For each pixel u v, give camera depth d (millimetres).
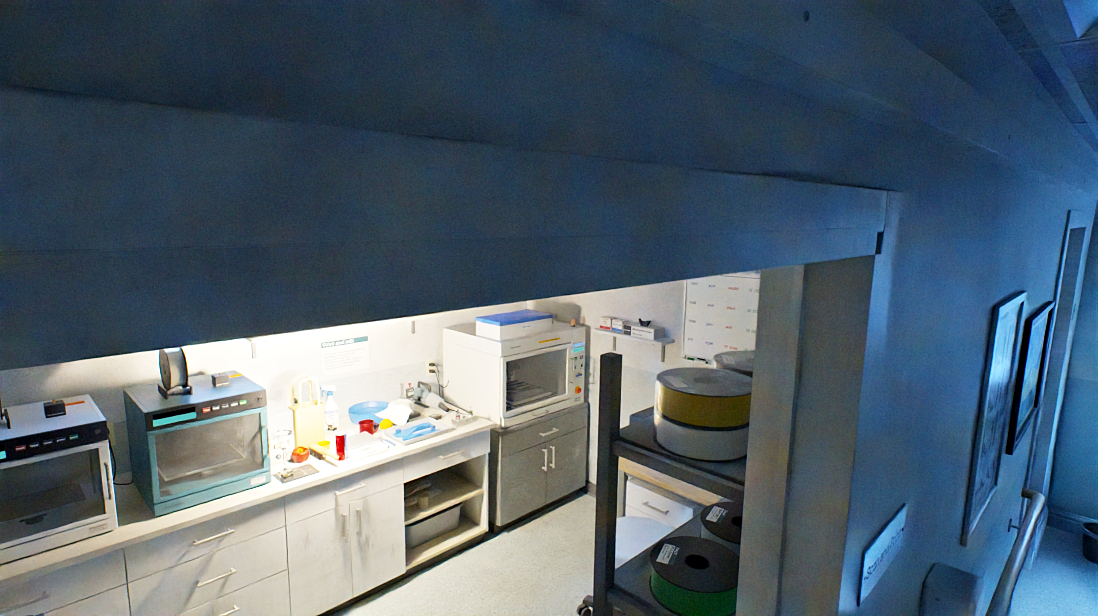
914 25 742
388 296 251
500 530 3820
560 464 4072
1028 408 2300
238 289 208
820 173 593
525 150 296
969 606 1189
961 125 797
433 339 4021
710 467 1094
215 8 203
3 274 165
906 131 754
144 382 2858
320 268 228
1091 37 1017
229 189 203
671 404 1147
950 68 888
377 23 244
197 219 197
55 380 2621
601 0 300
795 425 807
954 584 1230
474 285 283
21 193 166
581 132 339
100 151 177
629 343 3922
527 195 300
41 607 2132
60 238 173
